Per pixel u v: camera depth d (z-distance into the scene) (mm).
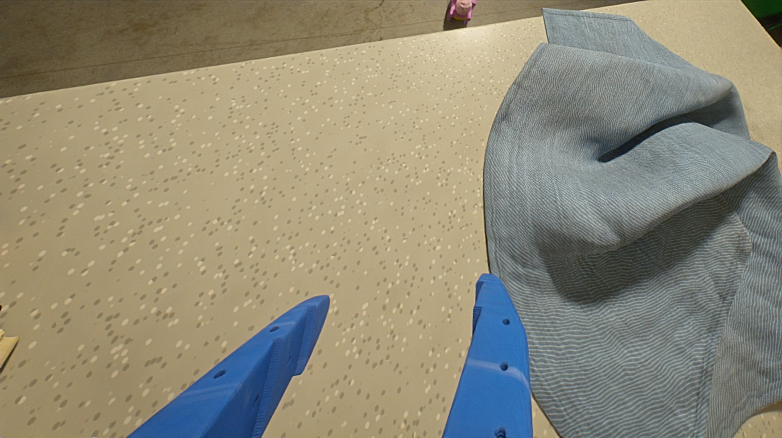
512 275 131
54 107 116
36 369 85
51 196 104
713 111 223
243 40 885
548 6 1449
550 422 115
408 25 1113
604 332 135
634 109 178
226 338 100
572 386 122
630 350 135
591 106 182
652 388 130
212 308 102
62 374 86
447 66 186
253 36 901
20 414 81
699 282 155
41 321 90
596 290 144
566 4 1506
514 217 138
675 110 180
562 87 186
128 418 86
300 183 129
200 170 120
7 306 89
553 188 142
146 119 123
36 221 100
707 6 349
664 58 247
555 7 1463
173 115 127
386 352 110
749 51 325
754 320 155
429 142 157
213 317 101
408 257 128
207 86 137
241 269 109
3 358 82
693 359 141
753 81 295
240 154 128
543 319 130
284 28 947
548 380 120
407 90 169
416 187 143
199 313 101
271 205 122
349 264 120
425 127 161
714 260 158
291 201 125
